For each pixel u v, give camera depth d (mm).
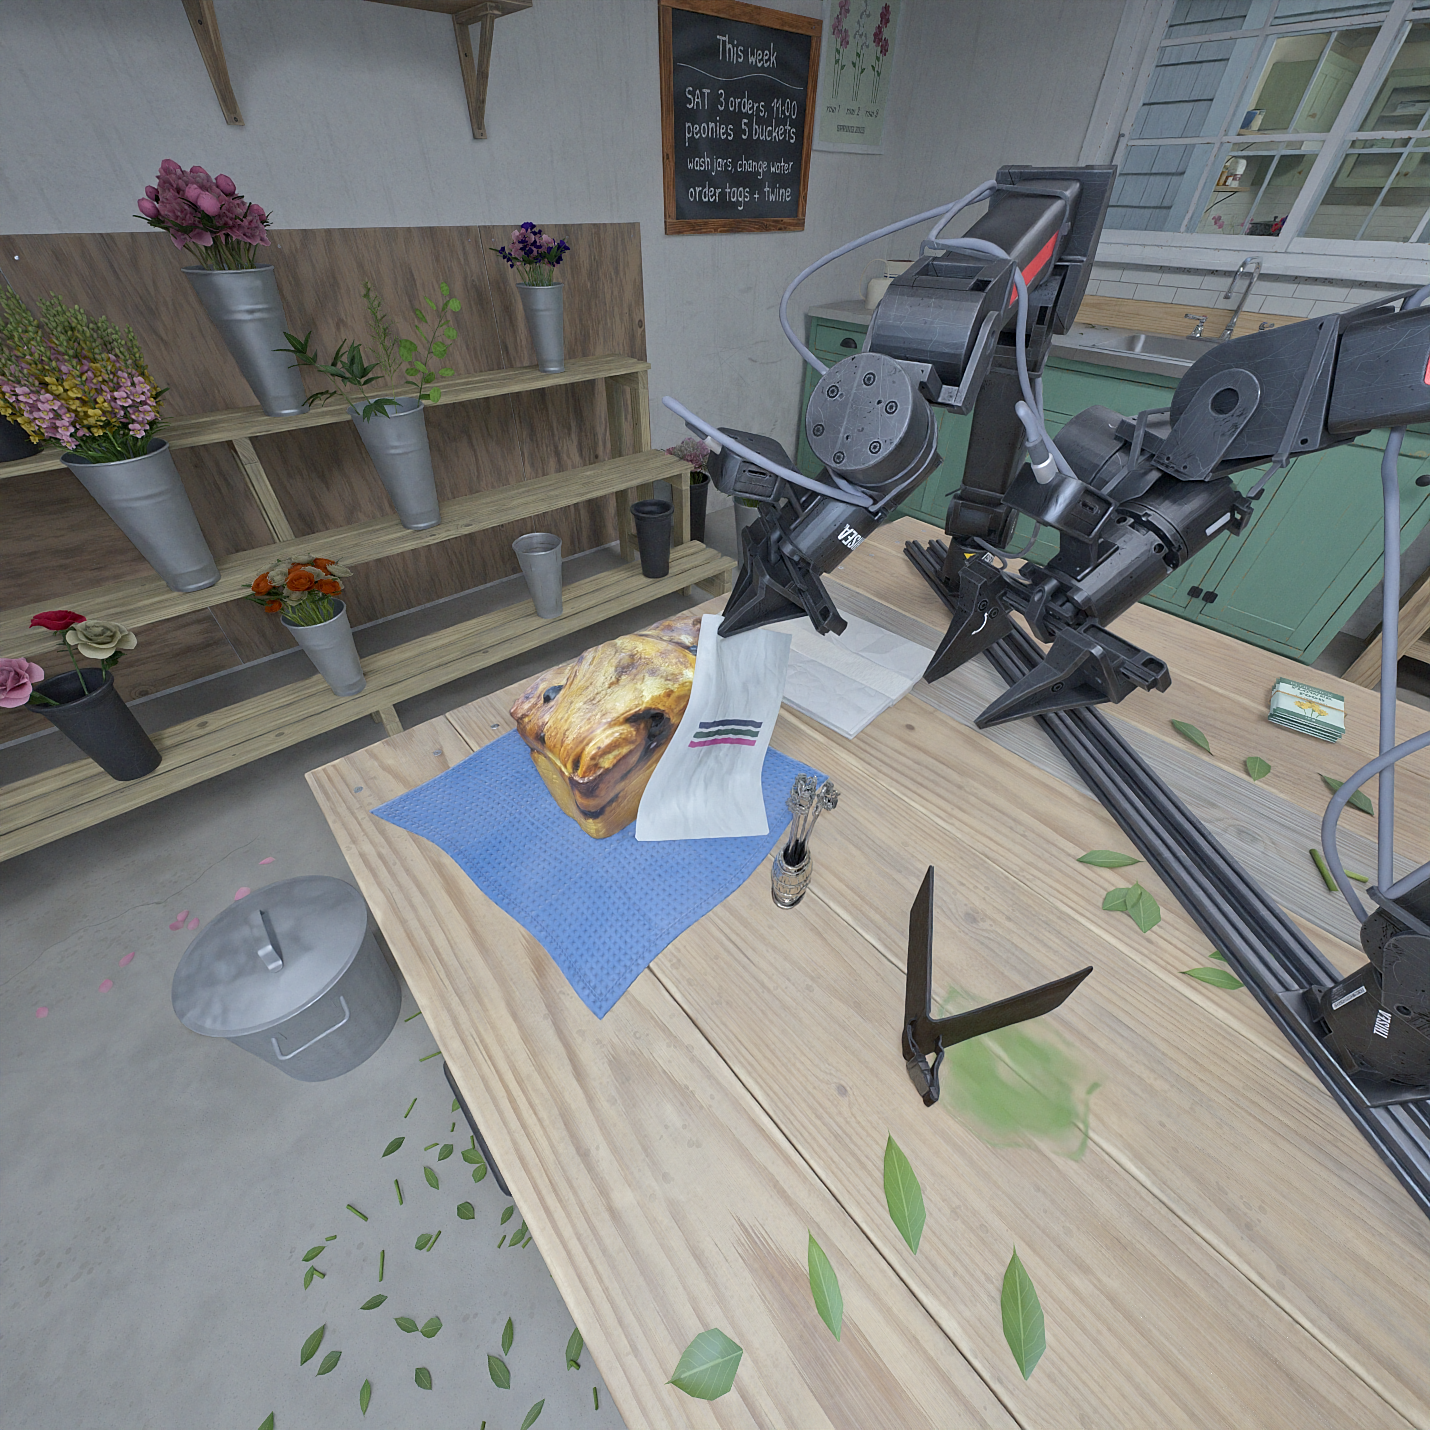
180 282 1639
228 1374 906
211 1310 957
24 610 1475
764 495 397
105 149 1457
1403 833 556
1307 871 523
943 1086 394
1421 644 2136
